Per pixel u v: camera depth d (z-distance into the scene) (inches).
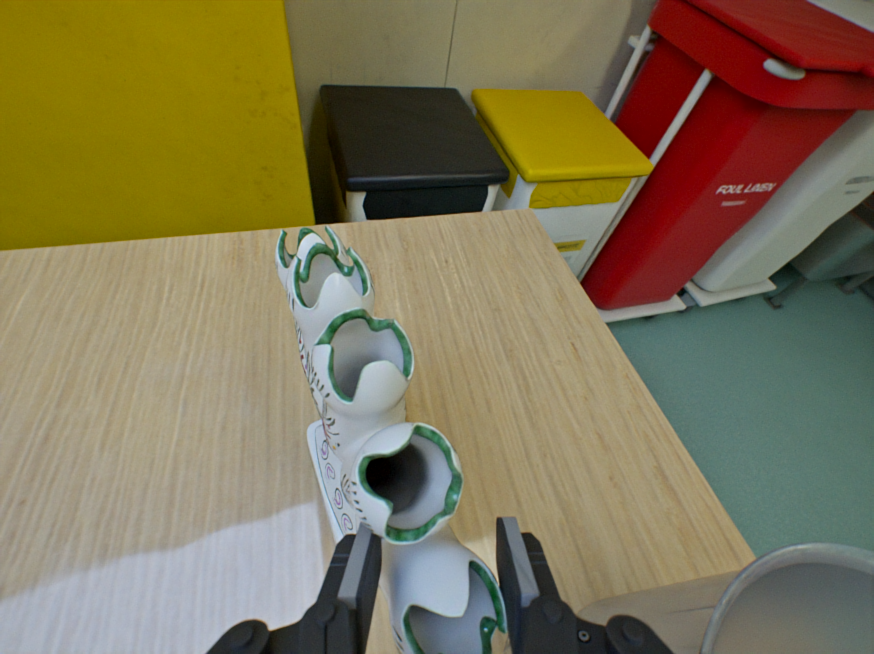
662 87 36.66
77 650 8.41
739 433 49.26
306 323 6.62
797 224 46.55
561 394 14.00
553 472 12.29
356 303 6.58
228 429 11.54
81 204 19.64
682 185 36.27
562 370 14.61
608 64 41.77
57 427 10.86
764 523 42.97
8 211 18.90
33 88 15.56
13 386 11.31
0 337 12.08
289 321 14.02
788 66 26.60
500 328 15.32
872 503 46.43
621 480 12.48
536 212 35.08
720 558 11.56
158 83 16.62
